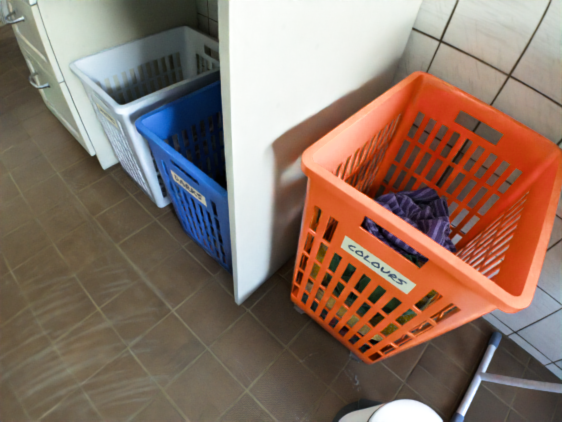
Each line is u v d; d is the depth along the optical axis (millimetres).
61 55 802
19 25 885
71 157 1190
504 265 444
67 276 904
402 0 518
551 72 499
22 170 1127
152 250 989
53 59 793
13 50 1692
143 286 915
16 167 1132
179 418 725
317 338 880
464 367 866
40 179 1109
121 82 965
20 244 944
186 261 979
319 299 728
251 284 875
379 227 743
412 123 709
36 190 1077
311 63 440
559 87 503
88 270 923
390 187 854
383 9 491
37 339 784
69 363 763
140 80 1011
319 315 775
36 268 904
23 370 731
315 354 854
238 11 291
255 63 357
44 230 987
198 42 1011
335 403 784
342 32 447
